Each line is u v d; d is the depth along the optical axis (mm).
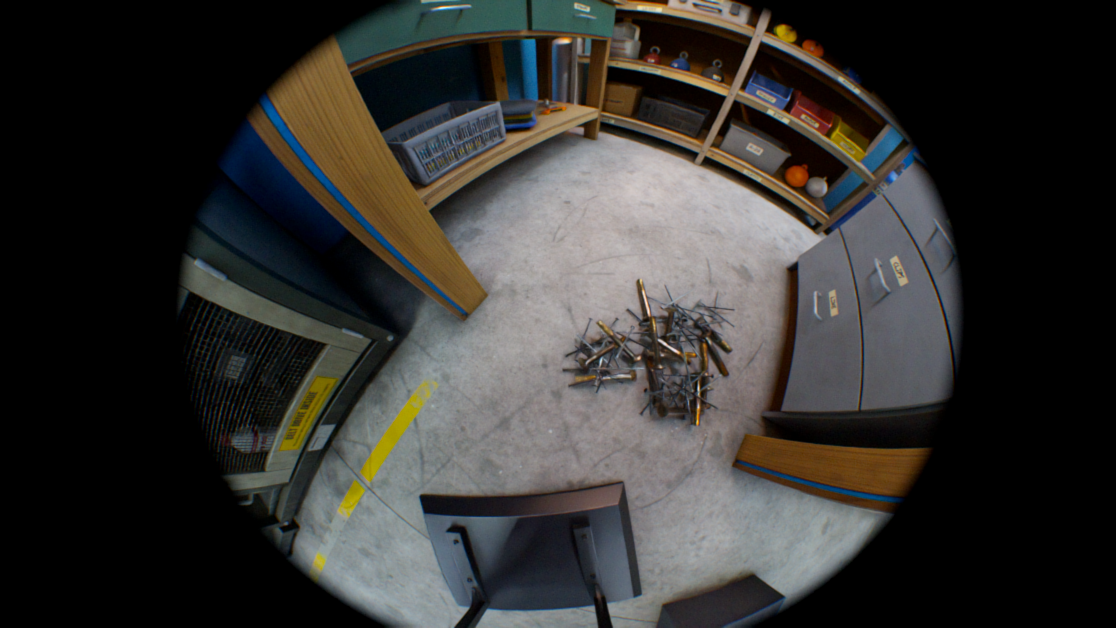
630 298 659
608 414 522
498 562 310
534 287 663
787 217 932
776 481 302
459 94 716
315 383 332
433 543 315
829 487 184
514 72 811
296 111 67
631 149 1078
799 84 457
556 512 382
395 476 416
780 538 324
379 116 522
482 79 727
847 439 304
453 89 670
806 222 944
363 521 333
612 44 670
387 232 266
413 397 513
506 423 504
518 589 273
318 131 103
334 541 263
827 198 946
